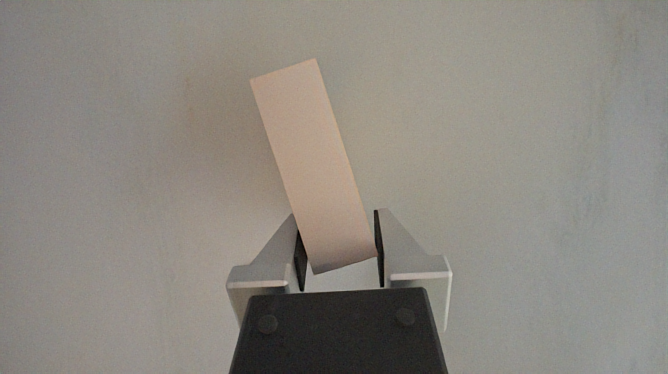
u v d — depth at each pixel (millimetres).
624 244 287
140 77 282
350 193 159
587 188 284
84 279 293
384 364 103
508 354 293
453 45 278
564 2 275
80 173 287
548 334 292
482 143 282
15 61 282
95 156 286
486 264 289
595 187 284
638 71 278
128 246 291
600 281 289
